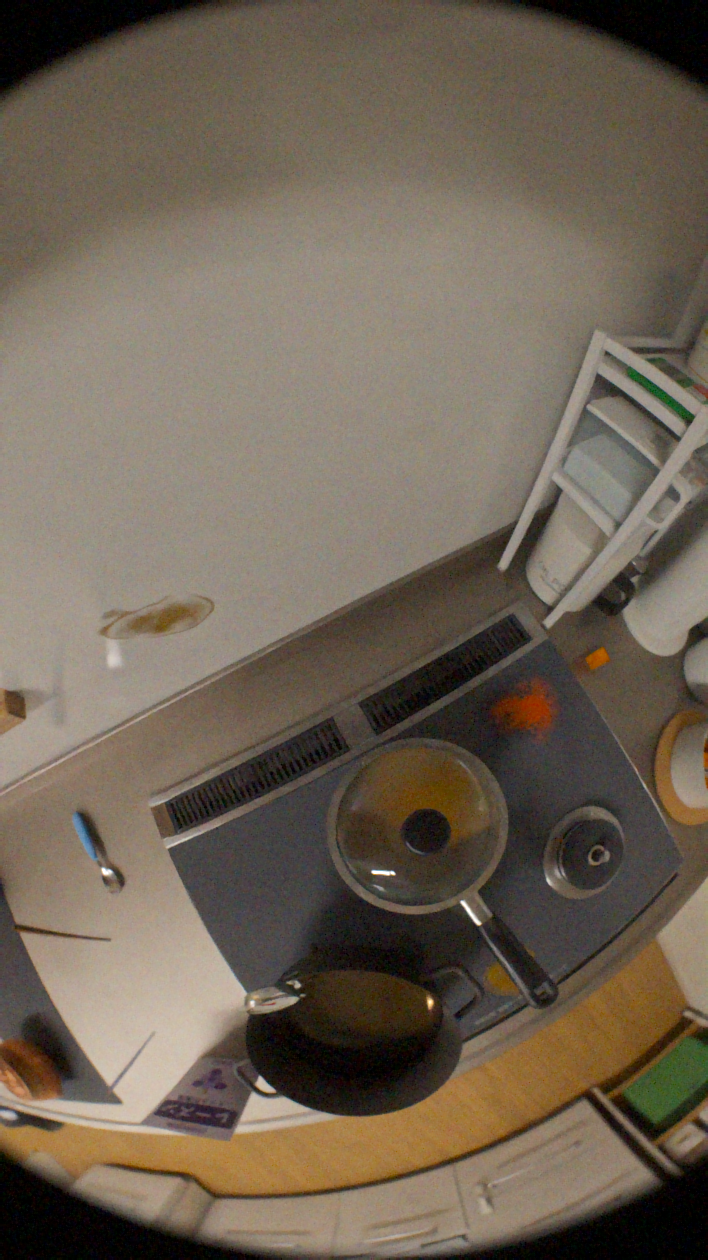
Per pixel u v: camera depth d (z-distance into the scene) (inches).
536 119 2.63
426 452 12.47
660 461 9.90
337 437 10.10
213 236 4.14
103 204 2.57
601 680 18.53
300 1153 17.33
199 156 2.58
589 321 9.58
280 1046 8.88
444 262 6.39
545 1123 16.59
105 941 12.72
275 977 12.35
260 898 14.23
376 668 19.50
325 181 3.86
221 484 9.42
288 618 17.20
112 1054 8.90
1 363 3.74
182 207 3.36
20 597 8.00
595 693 18.24
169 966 12.55
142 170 2.36
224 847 15.31
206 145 2.43
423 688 18.94
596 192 4.65
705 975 21.70
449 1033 8.53
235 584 13.24
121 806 16.41
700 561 13.94
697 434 7.43
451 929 13.29
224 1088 7.53
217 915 13.76
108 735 16.26
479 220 5.44
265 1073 7.00
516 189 4.67
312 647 20.14
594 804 15.31
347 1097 6.85
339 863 11.07
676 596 16.19
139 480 7.87
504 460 15.18
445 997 11.62
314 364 7.74
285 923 13.68
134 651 12.99
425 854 9.53
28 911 12.84
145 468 7.71
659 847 13.73
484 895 13.92
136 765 17.44
